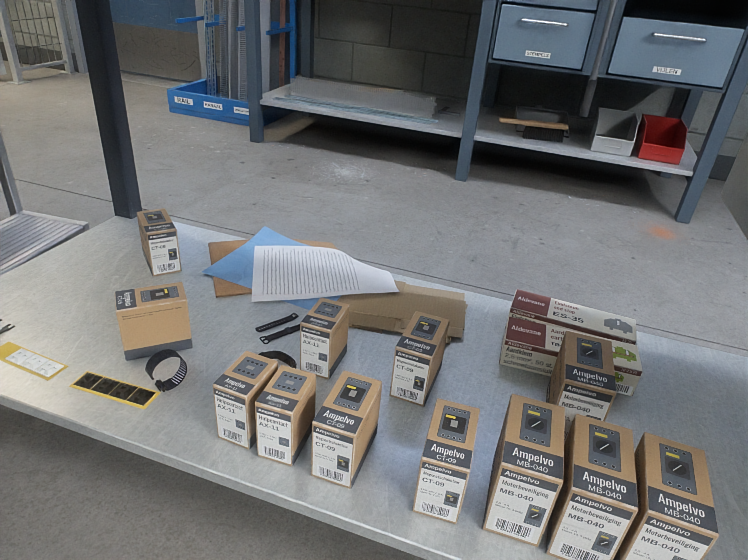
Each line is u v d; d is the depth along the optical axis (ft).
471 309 3.395
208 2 9.471
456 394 2.721
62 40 11.253
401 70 9.433
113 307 3.132
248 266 3.612
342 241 5.841
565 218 6.837
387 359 2.915
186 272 3.517
